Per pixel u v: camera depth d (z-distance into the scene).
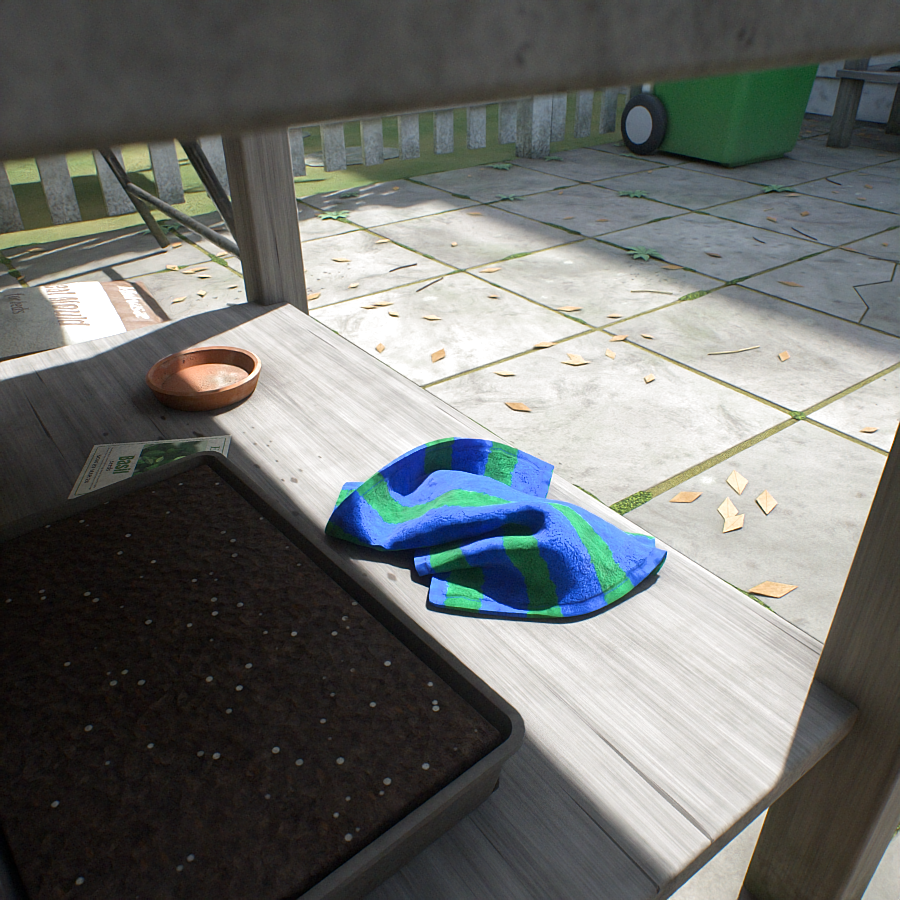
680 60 0.098
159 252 1.870
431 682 0.392
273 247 0.933
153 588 0.454
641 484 1.008
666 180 2.434
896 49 0.127
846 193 2.272
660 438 1.105
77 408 0.740
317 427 0.704
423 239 1.931
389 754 0.356
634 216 2.086
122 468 0.643
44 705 0.382
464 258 1.801
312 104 0.073
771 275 1.676
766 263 1.745
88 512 0.519
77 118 0.062
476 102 0.084
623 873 0.354
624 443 1.095
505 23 0.081
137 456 0.658
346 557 0.548
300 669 0.400
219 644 0.416
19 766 0.352
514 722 0.365
